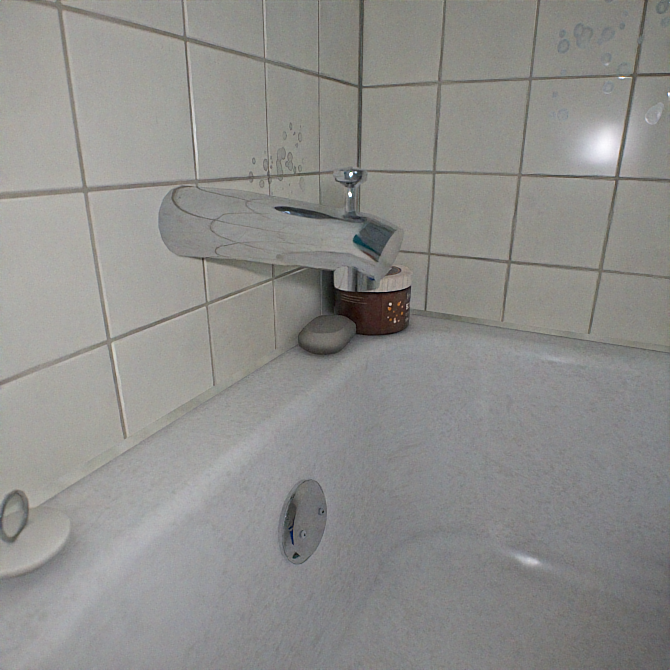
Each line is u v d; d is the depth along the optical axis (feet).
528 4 1.767
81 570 0.886
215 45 1.332
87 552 0.925
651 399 1.800
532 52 1.814
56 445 1.089
